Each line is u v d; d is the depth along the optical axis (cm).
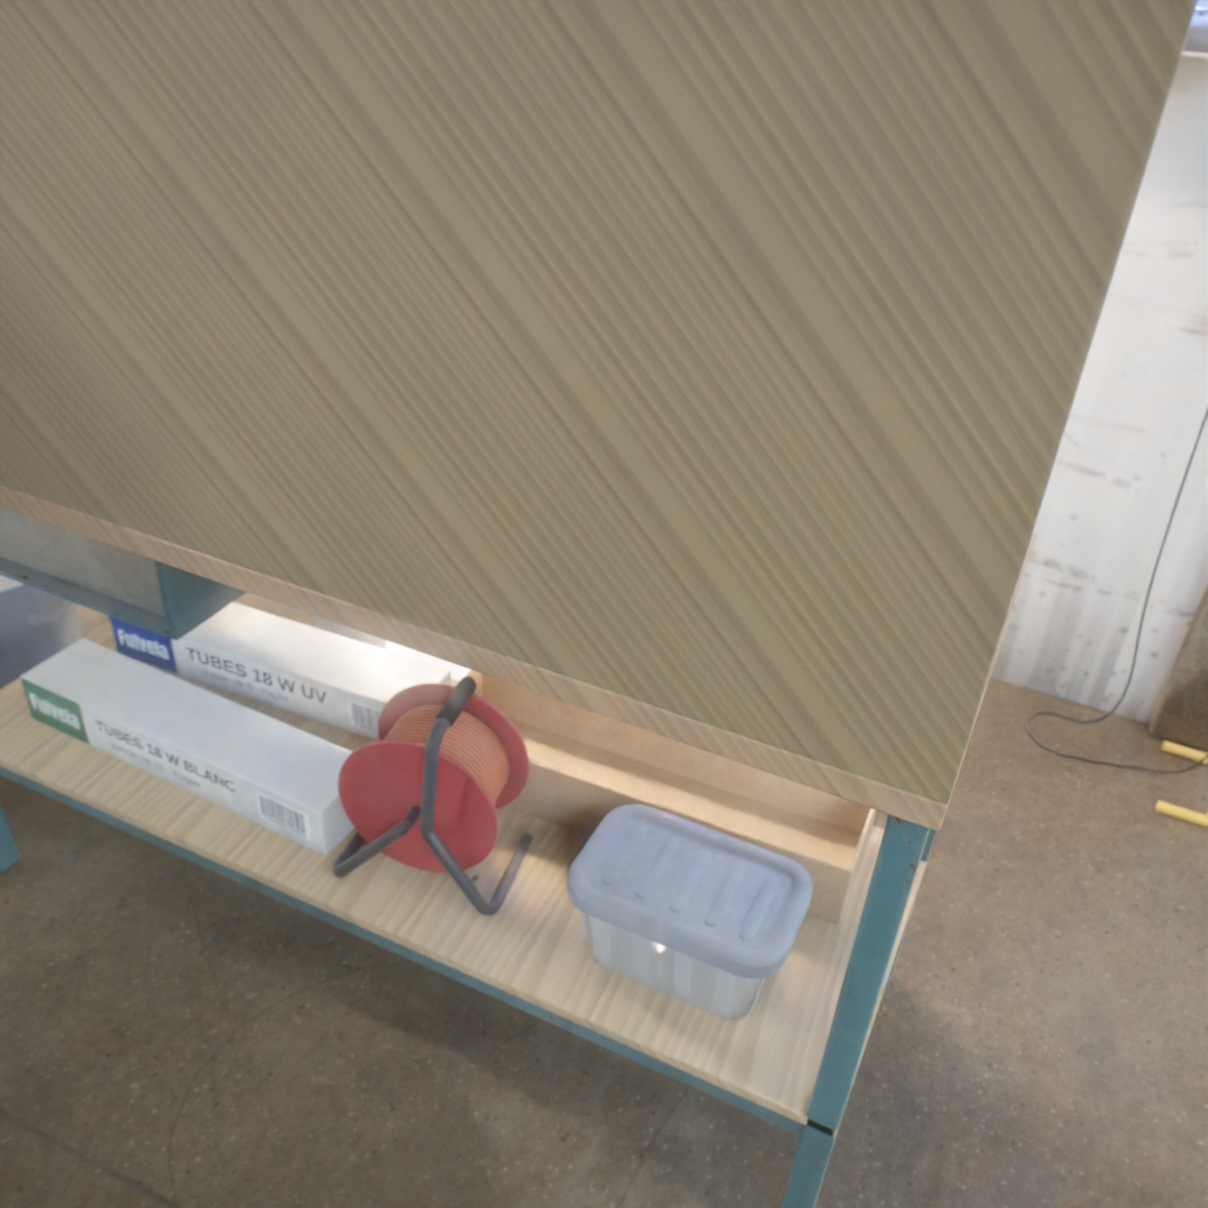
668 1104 172.5
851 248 81.3
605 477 100.5
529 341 96.8
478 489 107.5
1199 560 234.8
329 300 103.9
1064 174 73.1
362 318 103.3
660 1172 163.5
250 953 191.1
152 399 120.7
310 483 116.8
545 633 113.1
